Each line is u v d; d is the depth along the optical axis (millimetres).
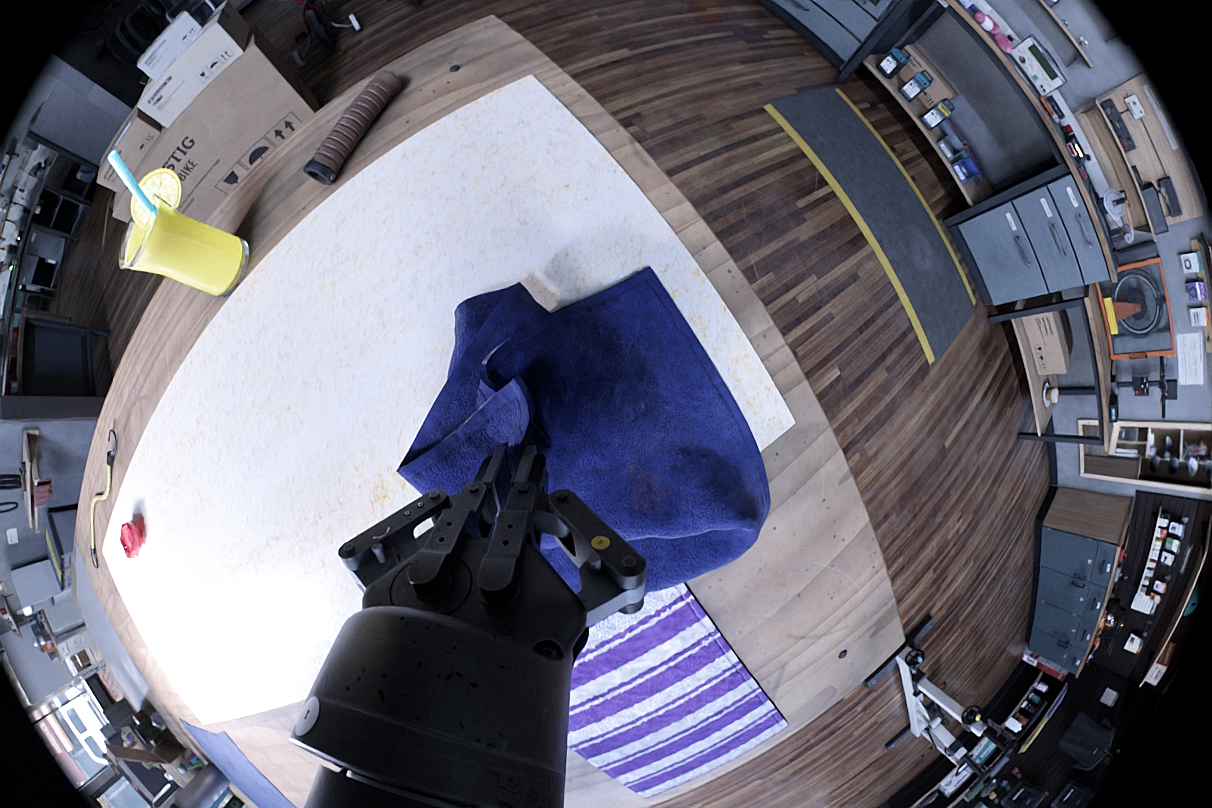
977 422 1207
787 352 266
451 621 76
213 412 242
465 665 66
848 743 1184
